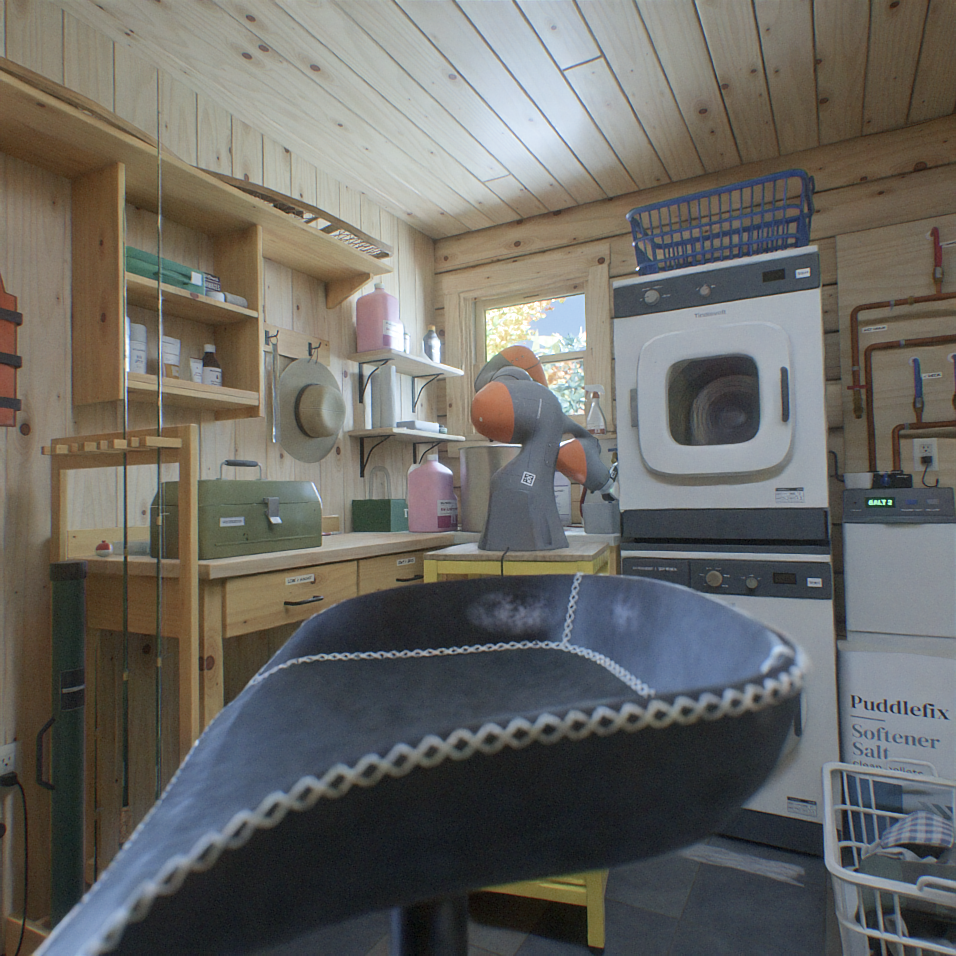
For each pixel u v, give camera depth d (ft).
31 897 5.220
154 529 5.211
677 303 6.682
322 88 6.812
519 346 6.898
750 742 0.999
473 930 5.168
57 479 5.353
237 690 7.038
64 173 5.549
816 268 6.089
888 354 7.672
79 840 4.951
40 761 4.809
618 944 4.975
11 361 4.946
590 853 1.008
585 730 0.914
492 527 5.359
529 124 7.526
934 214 7.654
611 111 7.309
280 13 5.744
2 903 5.055
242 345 6.703
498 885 1.036
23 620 5.229
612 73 6.667
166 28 5.902
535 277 9.896
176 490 5.149
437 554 5.288
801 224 6.663
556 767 0.920
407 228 10.180
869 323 7.769
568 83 6.816
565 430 7.234
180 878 0.771
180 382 5.795
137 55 6.248
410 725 1.829
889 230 7.693
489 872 0.986
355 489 8.864
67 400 5.583
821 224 8.165
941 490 6.804
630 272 9.351
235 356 6.748
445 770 0.883
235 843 0.797
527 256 10.114
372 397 9.032
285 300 7.851
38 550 5.343
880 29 6.121
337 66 6.455
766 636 1.265
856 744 6.093
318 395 7.721
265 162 7.651
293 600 5.414
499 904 5.487
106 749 5.775
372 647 2.286
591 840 0.989
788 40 6.233
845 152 8.059
